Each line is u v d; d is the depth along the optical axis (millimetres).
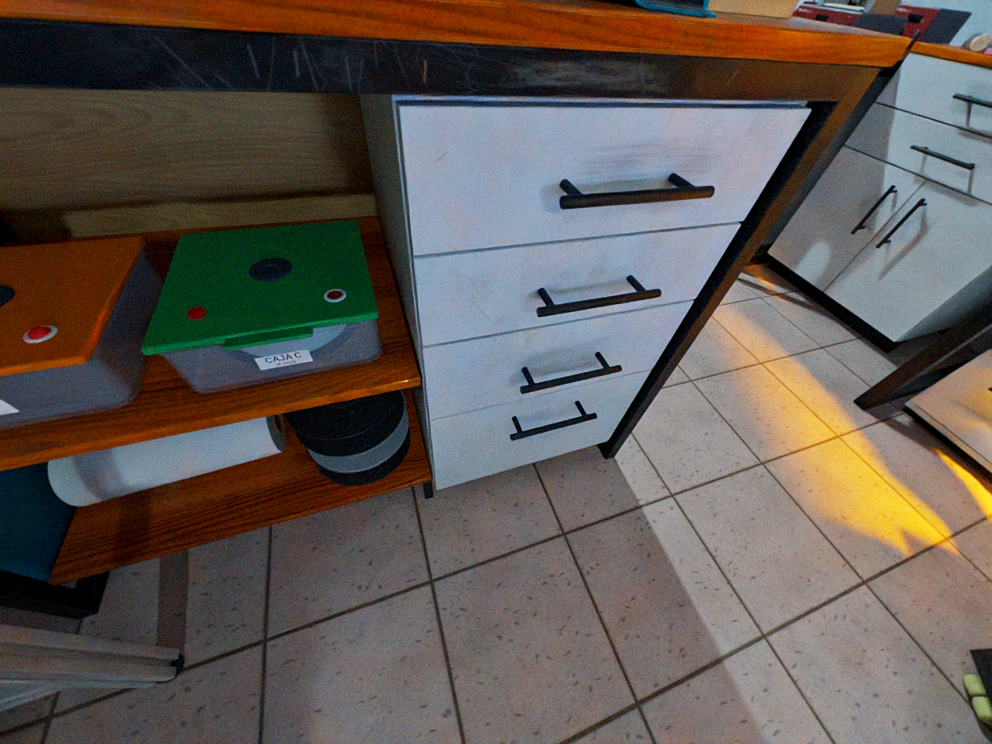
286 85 231
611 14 254
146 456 633
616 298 449
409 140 288
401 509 839
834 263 1403
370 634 684
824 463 1021
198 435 659
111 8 184
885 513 937
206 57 211
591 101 330
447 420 602
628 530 853
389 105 300
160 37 200
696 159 388
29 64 192
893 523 921
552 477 923
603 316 537
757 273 1665
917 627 772
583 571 787
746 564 825
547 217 380
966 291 1137
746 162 413
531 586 760
